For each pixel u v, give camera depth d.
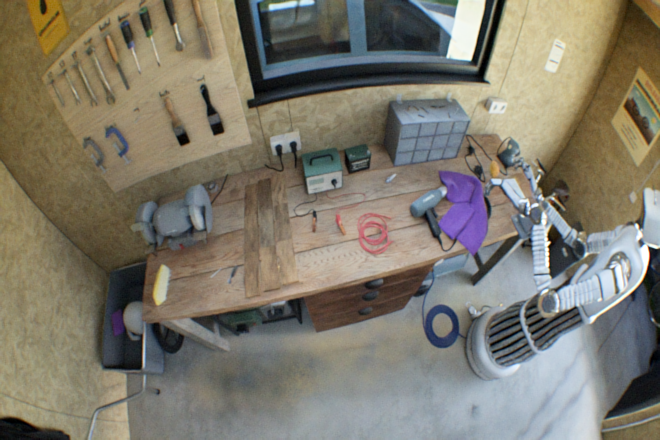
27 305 0.622
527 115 1.257
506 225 1.036
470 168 1.195
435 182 1.159
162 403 1.436
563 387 1.303
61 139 0.654
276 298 0.928
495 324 1.334
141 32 0.544
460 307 1.756
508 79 1.030
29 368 0.509
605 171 1.157
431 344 1.646
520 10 0.695
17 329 0.489
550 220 0.897
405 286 1.283
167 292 0.933
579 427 1.068
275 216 1.079
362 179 1.173
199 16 0.586
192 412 1.432
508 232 1.018
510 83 1.052
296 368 1.613
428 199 1.031
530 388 1.377
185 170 1.113
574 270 1.675
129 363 1.383
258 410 1.473
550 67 0.938
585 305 0.642
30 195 0.714
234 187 1.180
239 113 0.950
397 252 0.995
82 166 0.825
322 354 1.655
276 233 1.052
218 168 1.170
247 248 1.011
